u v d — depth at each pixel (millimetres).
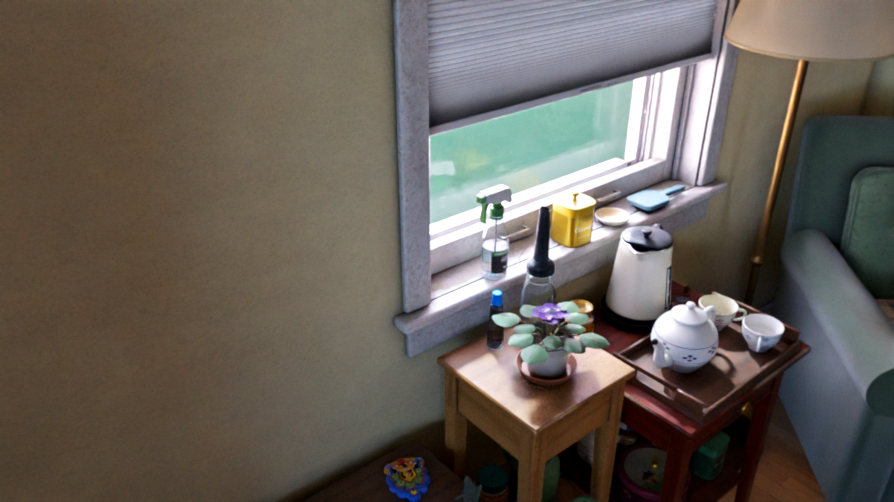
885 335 1740
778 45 1614
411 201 1396
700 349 1574
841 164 2162
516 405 1399
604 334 1776
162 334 1185
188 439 1297
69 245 1039
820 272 2031
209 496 1377
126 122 1025
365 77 1247
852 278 1976
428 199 1422
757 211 2404
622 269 1755
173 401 1247
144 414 1220
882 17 1568
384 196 1372
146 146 1055
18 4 892
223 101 1103
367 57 1234
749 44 1666
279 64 1138
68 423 1140
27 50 916
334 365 1454
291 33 1131
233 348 1284
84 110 984
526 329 1432
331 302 1388
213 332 1246
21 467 1118
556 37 1540
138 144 1047
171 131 1070
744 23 1686
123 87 1005
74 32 941
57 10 920
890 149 2136
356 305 1431
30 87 933
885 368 1657
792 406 2157
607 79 1684
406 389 1621
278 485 1481
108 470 1217
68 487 1182
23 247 1000
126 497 1260
